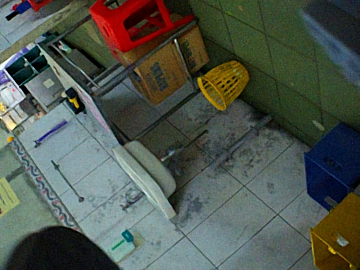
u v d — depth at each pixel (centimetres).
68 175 292.0
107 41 298.3
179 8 276.4
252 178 249.1
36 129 329.7
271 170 248.3
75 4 432.6
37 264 7.3
